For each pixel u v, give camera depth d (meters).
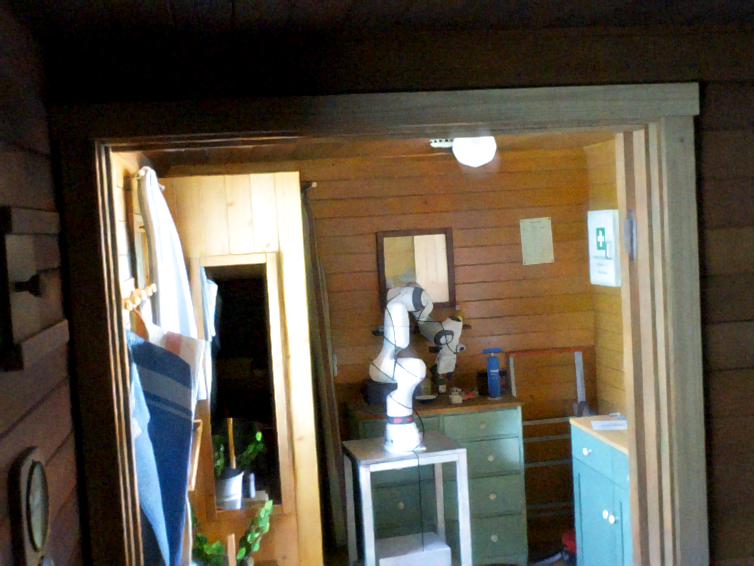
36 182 1.428
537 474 4.905
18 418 1.226
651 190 1.796
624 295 1.961
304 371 3.650
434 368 4.517
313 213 4.643
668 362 1.789
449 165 4.743
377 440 4.159
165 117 1.595
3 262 1.158
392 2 1.448
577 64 1.730
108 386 1.605
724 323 1.808
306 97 1.632
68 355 1.603
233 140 1.660
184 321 2.711
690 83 1.746
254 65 1.635
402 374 3.965
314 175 4.635
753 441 1.828
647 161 1.792
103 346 1.600
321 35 1.651
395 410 3.989
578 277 4.885
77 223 1.583
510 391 4.803
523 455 4.887
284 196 3.602
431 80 1.687
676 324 1.769
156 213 2.663
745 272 1.808
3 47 1.264
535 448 4.896
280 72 1.643
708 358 1.803
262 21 1.526
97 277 1.593
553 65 1.723
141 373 1.967
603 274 4.416
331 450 4.309
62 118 1.568
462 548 3.953
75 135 1.573
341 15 1.516
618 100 1.725
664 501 1.829
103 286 1.595
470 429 4.404
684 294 1.768
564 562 4.605
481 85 1.703
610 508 3.787
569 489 4.939
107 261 1.611
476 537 4.437
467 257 4.782
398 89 1.678
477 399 4.538
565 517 4.943
